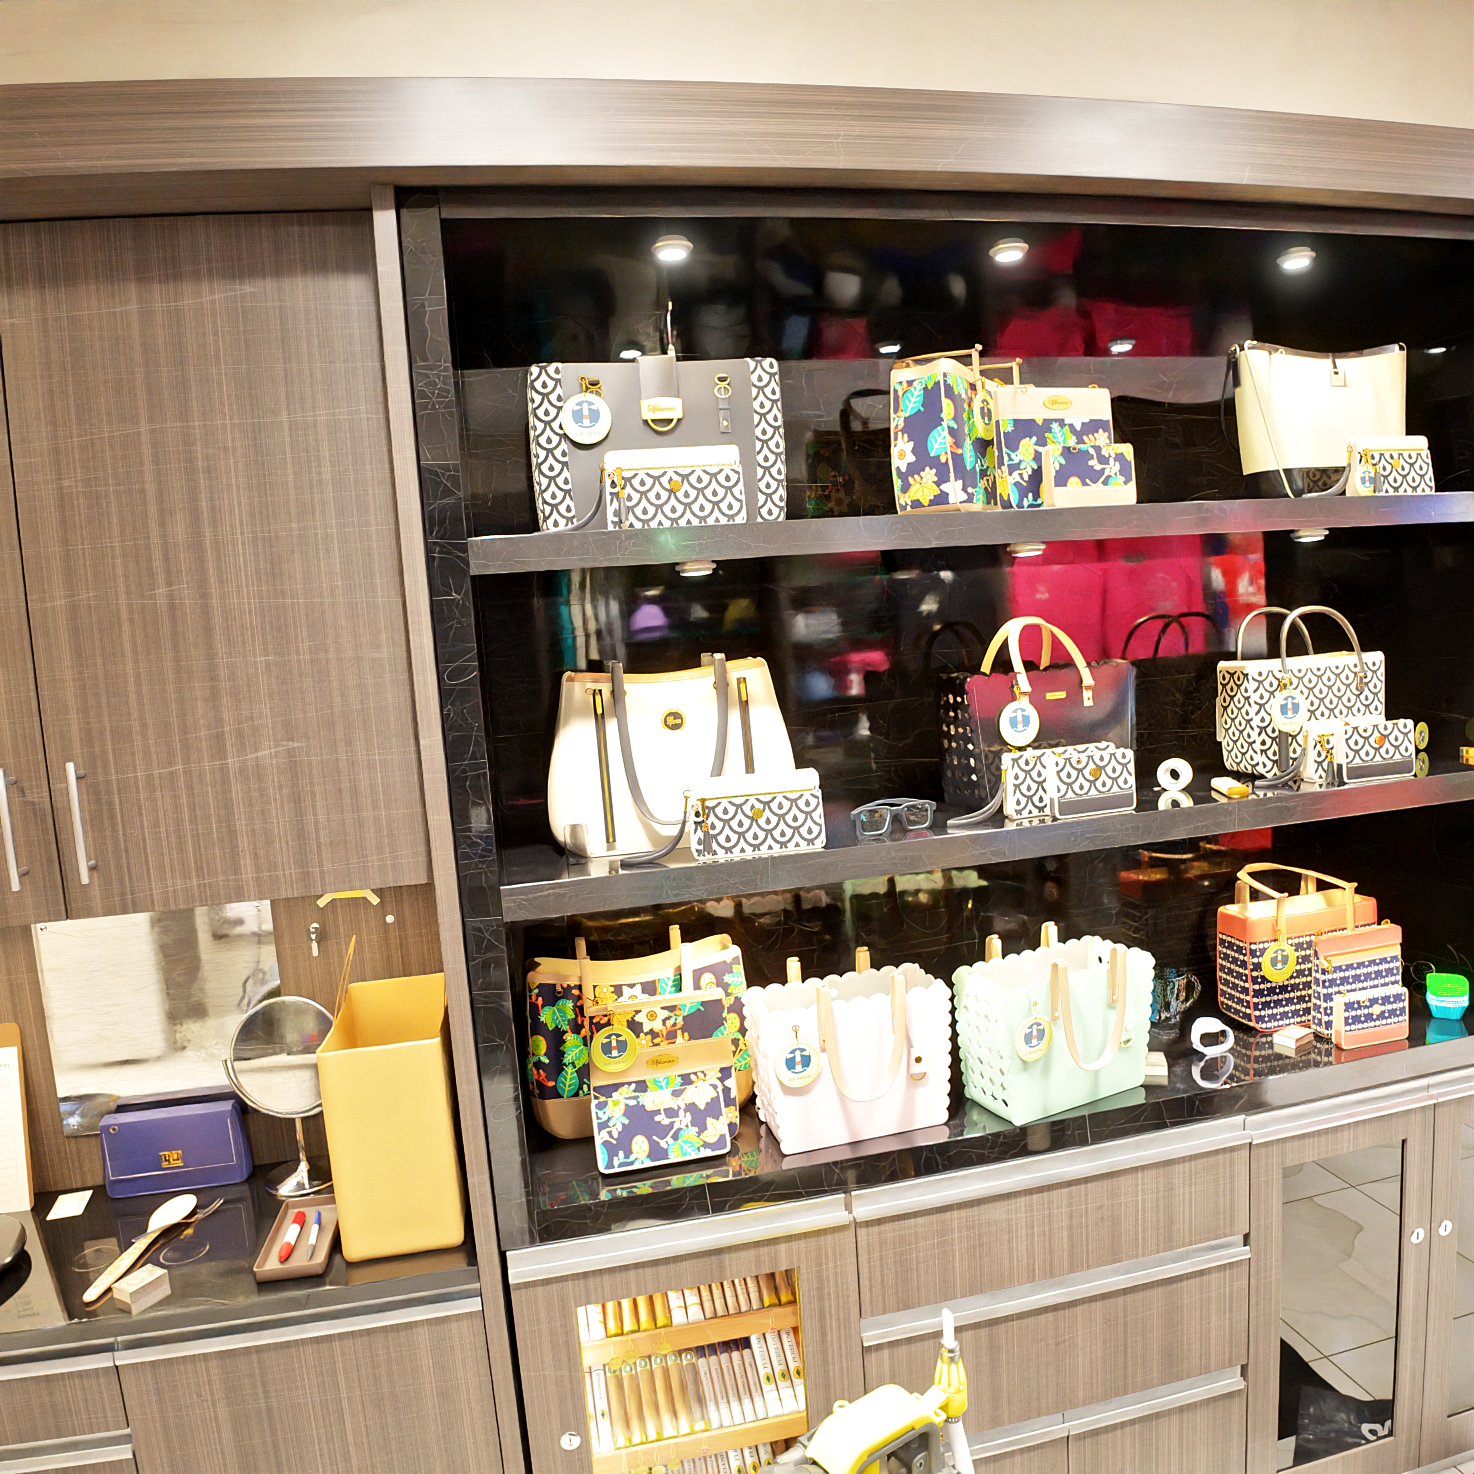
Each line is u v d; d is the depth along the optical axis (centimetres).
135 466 145.9
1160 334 212.4
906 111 149.5
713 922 203.1
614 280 176.7
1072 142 154.9
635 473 157.5
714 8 143.6
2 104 126.3
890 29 148.7
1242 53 160.1
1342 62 163.7
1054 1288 177.5
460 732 150.8
